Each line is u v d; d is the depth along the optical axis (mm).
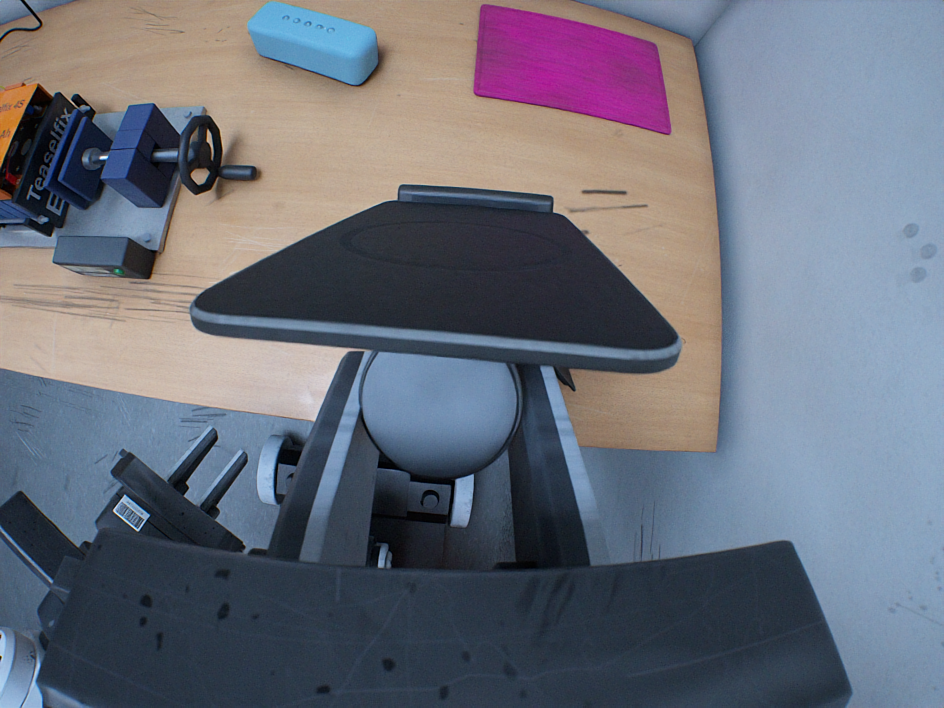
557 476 69
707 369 521
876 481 286
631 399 502
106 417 1153
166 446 1179
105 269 391
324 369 458
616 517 802
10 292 400
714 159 583
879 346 301
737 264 530
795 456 396
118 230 424
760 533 426
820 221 379
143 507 253
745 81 491
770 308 462
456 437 80
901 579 233
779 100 427
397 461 81
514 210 142
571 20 551
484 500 1304
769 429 444
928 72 211
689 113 564
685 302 526
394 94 501
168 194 437
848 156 330
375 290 55
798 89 390
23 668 141
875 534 274
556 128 526
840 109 331
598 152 531
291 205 470
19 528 143
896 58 242
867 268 317
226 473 306
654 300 519
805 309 403
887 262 293
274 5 425
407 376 80
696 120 565
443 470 81
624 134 541
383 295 54
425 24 519
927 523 223
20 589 1003
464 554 1278
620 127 541
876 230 304
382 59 504
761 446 453
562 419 82
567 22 549
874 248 308
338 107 489
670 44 579
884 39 249
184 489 290
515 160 513
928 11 187
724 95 545
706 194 550
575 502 64
